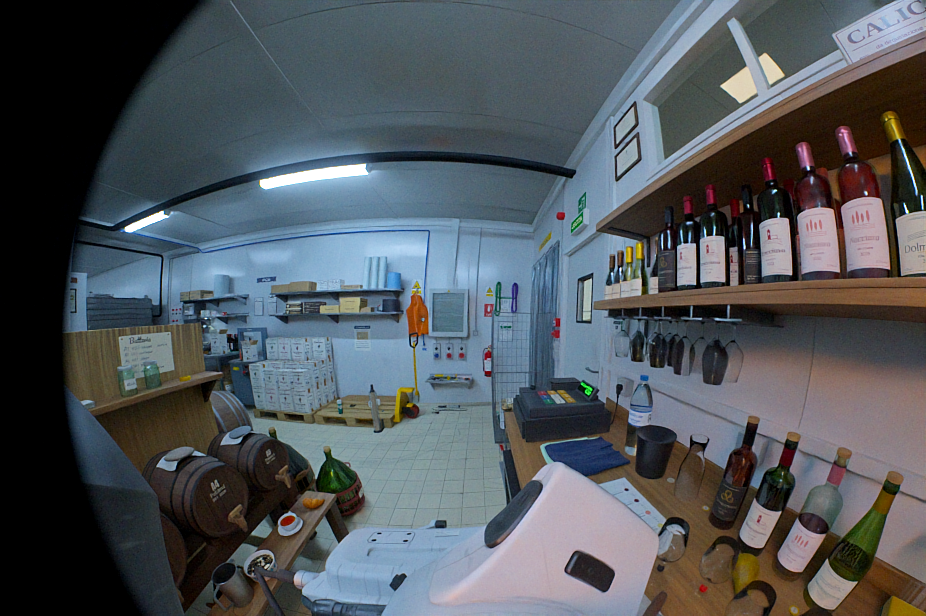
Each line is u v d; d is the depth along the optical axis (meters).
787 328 0.461
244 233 1.823
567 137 1.563
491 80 0.954
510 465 0.830
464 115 1.238
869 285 0.167
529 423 0.915
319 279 2.615
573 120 1.359
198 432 0.428
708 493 0.584
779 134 0.261
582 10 0.512
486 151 1.717
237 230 1.655
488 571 0.050
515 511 0.076
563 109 1.247
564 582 0.056
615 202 1.263
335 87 0.647
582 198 1.744
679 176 0.506
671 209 0.621
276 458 0.680
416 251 3.127
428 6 0.393
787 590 0.221
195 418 0.424
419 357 3.336
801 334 0.425
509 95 1.098
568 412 0.977
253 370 1.736
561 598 0.052
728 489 0.436
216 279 1.565
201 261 1.463
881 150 0.152
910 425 0.172
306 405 2.096
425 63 0.728
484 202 2.754
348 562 0.070
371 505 1.268
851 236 0.194
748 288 0.366
